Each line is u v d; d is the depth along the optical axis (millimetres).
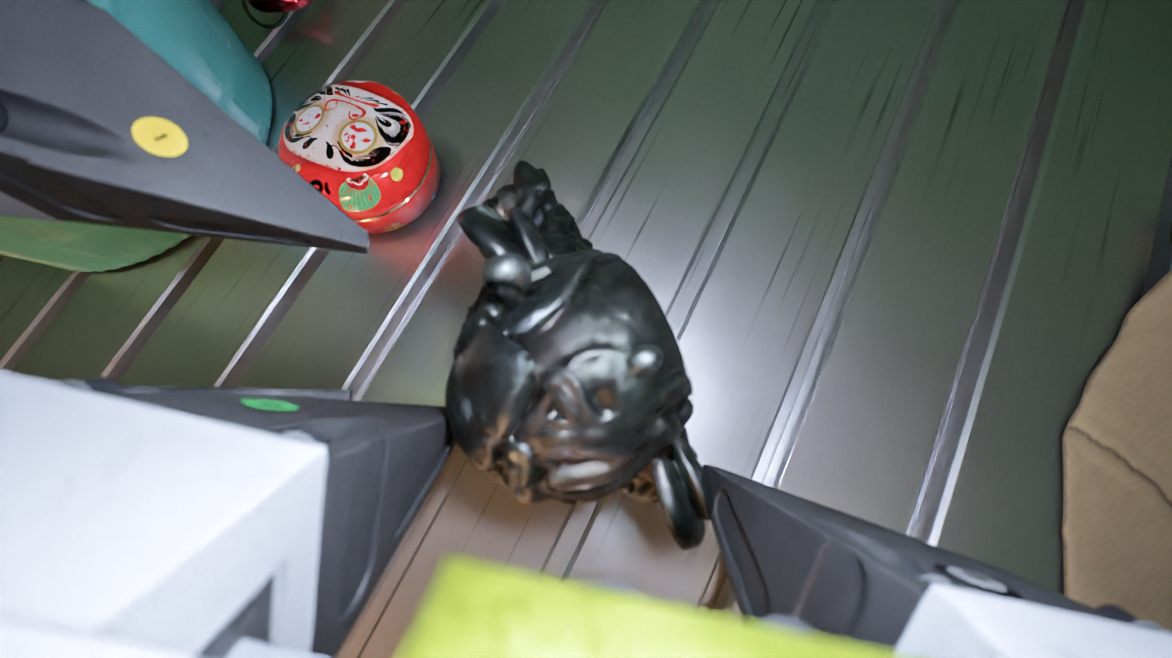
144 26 154
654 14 219
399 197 173
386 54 227
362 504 54
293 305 191
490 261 68
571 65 214
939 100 191
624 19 220
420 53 226
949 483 150
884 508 149
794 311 171
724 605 147
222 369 186
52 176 66
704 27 216
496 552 156
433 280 189
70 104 64
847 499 151
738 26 212
